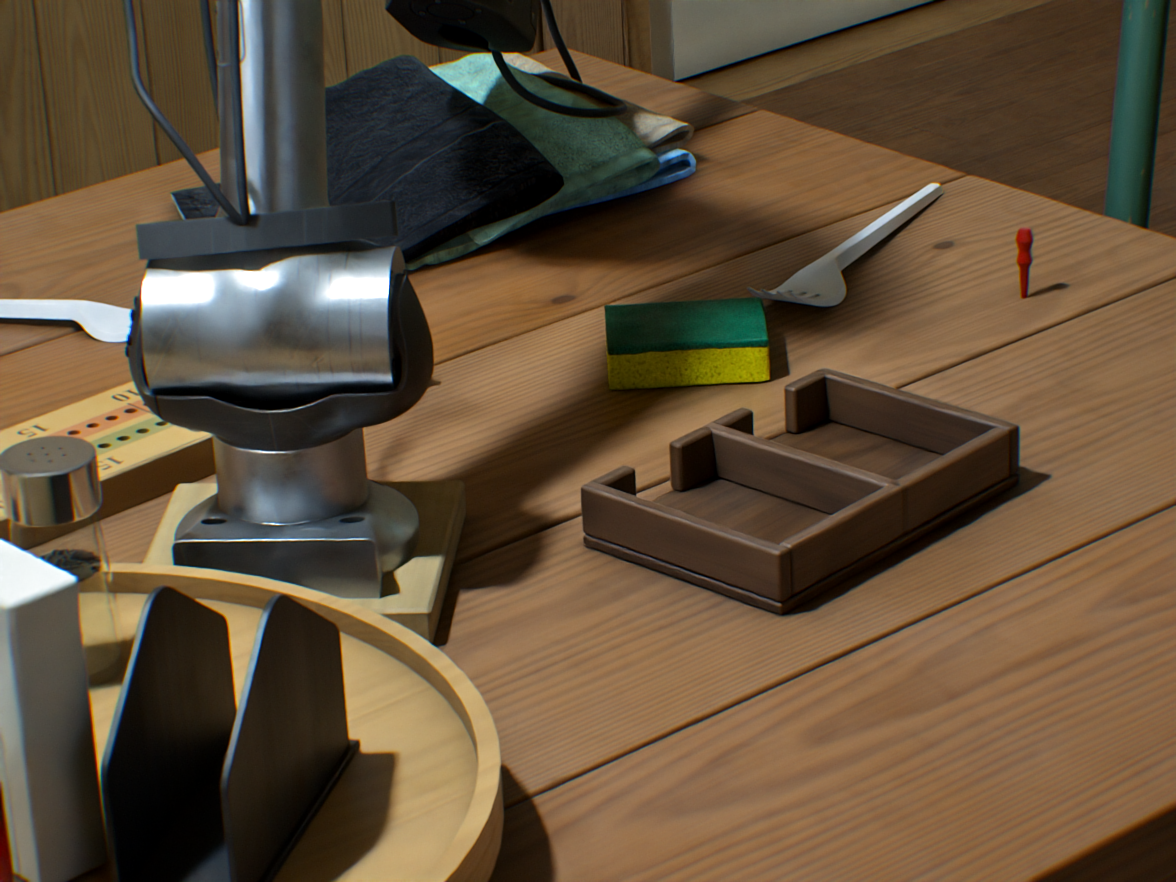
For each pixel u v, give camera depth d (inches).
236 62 56.78
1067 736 54.20
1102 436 64.59
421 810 50.13
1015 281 71.92
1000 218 75.36
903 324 70.07
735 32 180.83
